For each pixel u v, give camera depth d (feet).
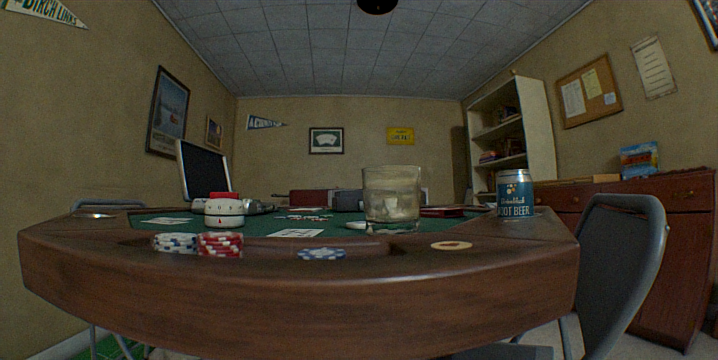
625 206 0.667
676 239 1.492
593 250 0.943
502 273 0.432
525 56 6.777
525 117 5.928
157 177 5.311
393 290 0.416
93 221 0.861
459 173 11.311
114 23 3.176
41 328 1.413
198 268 0.421
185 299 0.388
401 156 11.201
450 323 0.415
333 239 0.824
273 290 0.403
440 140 11.406
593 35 3.905
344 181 10.928
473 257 0.488
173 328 0.378
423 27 6.291
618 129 3.690
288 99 11.132
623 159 3.442
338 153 10.958
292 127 11.016
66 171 2.529
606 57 3.651
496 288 0.428
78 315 0.350
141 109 4.568
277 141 10.911
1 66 0.981
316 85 10.250
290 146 10.927
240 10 5.332
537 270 0.437
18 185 1.533
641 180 2.299
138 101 4.428
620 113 3.578
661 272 1.661
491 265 0.436
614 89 3.626
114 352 2.397
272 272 0.437
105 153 3.505
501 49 6.900
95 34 2.759
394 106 11.419
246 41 6.737
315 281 0.414
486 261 0.447
